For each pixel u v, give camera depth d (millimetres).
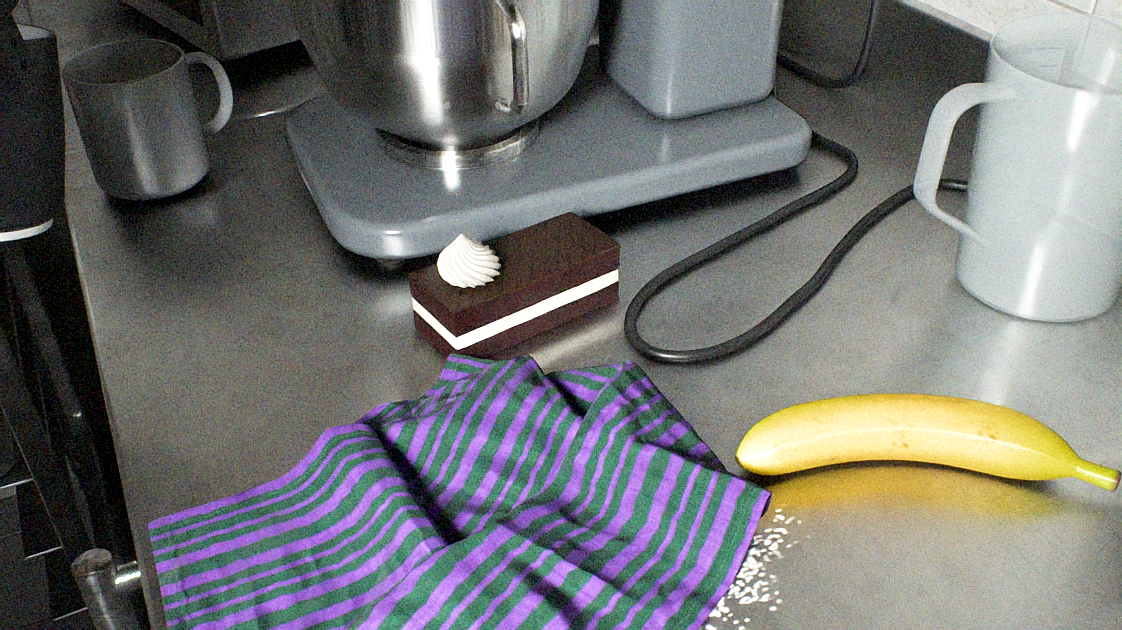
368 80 667
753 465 531
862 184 781
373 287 689
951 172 792
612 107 813
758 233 731
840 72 925
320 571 499
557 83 701
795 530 514
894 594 483
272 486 542
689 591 483
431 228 687
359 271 704
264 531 520
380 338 644
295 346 640
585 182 722
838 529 514
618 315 658
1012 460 524
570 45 685
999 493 531
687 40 749
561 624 456
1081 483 536
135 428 584
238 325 658
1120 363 610
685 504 503
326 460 534
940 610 475
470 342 612
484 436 551
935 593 483
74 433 1670
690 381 605
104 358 635
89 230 753
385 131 764
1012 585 486
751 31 766
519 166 741
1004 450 524
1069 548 502
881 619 472
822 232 730
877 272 689
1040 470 524
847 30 902
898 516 520
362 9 633
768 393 595
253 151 845
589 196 721
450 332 608
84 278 705
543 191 713
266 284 694
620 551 495
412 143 747
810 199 755
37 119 535
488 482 539
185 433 580
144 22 1074
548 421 549
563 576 473
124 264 717
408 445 557
